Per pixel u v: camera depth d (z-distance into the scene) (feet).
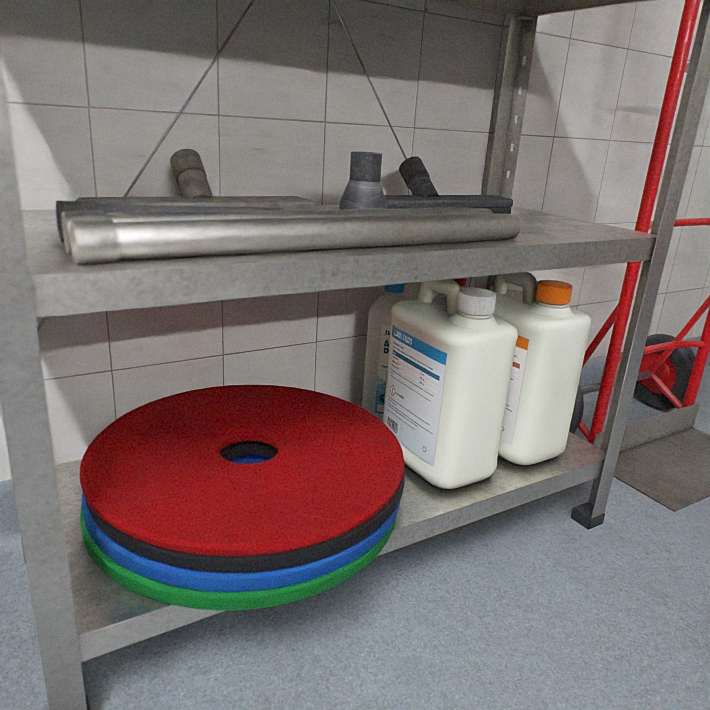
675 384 5.053
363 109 3.396
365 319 3.887
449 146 3.777
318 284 2.115
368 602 2.952
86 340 3.039
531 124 4.059
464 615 2.913
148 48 2.753
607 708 2.487
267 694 2.450
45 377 2.997
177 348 3.299
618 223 4.869
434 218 2.410
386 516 2.510
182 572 2.193
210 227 1.950
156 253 1.885
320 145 3.335
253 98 3.067
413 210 2.558
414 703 2.453
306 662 2.605
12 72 2.525
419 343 2.965
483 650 2.724
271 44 3.024
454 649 2.719
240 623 2.781
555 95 4.083
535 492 3.226
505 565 3.266
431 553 3.320
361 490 2.514
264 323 3.523
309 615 2.852
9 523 3.134
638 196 4.882
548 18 3.842
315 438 2.898
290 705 2.410
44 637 2.003
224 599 2.209
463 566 3.237
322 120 3.295
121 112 2.781
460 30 3.546
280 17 3.004
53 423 3.091
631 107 4.498
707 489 4.081
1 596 2.843
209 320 3.341
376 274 2.228
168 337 3.253
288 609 2.878
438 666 2.628
